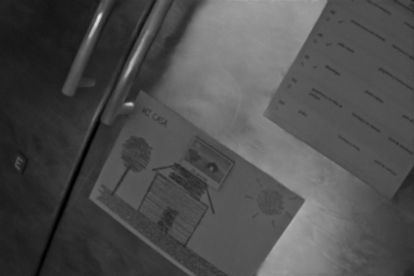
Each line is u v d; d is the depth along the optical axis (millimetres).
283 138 575
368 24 514
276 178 585
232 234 618
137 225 674
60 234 745
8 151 772
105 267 715
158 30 572
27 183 761
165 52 624
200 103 613
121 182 677
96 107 680
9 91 753
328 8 530
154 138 647
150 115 645
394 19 501
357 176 540
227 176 611
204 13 594
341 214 557
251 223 605
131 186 671
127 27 642
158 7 553
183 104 623
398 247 531
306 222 576
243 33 577
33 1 709
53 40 699
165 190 650
